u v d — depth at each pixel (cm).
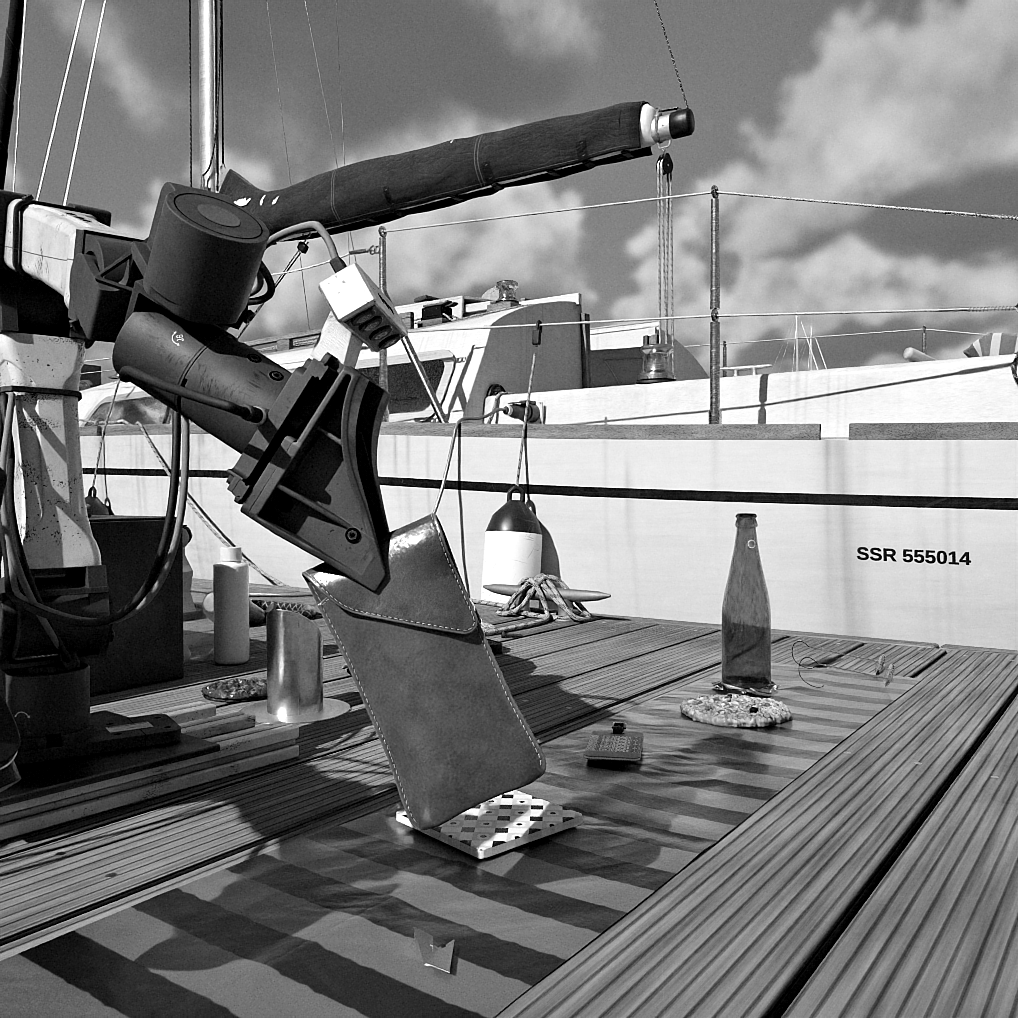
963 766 86.3
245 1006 44.1
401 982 46.1
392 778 79.4
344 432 50.2
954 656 136.3
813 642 149.5
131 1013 43.5
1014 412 206.4
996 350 388.4
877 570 201.0
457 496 249.6
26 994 45.3
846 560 203.6
